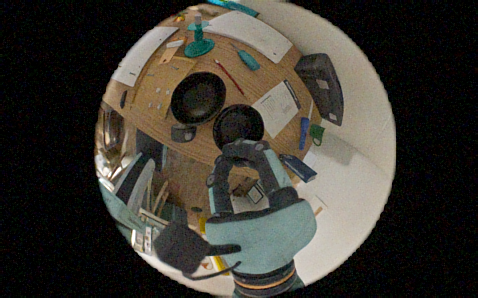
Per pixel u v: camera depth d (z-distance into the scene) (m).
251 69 0.203
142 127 0.138
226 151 0.145
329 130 0.817
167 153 0.849
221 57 0.162
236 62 0.187
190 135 0.184
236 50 0.160
